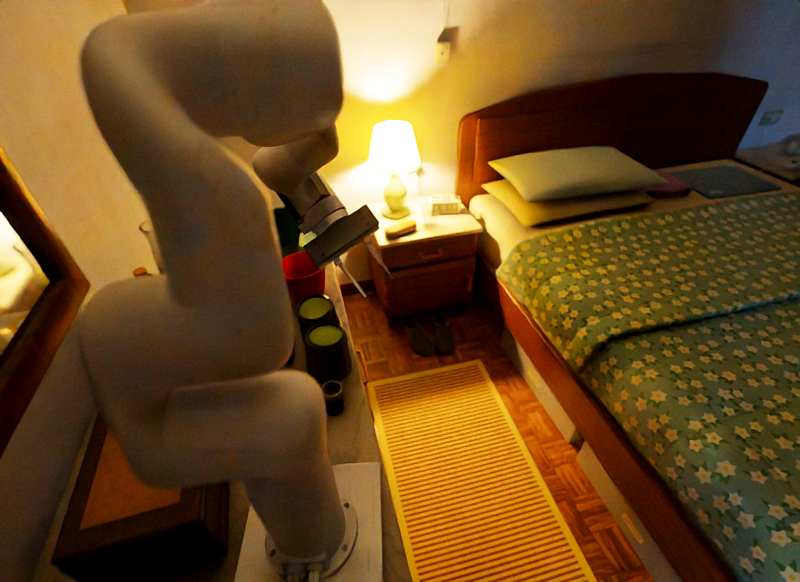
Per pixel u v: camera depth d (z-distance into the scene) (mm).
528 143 1972
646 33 1850
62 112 865
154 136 243
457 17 1625
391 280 1867
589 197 1793
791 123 2388
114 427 315
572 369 1417
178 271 279
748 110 2179
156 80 262
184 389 365
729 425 995
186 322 291
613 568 1275
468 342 2042
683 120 2108
